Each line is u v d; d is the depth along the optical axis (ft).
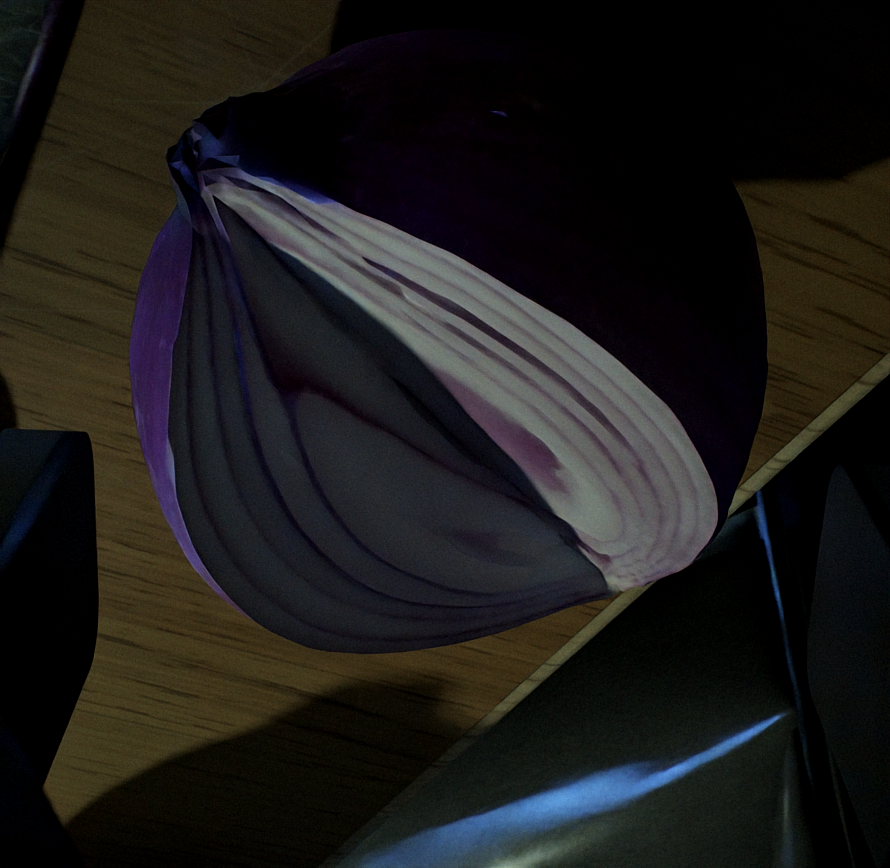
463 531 0.669
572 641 1.029
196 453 0.597
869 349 0.826
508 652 1.028
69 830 1.190
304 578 0.638
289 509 0.621
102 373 0.820
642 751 3.353
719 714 3.279
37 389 0.827
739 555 3.435
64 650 0.468
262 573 0.627
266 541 0.624
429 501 0.656
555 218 0.538
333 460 0.624
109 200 0.733
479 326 0.566
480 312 0.559
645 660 3.420
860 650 0.453
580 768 3.422
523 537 0.687
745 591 3.378
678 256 0.556
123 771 1.127
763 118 0.710
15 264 0.761
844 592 0.473
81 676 0.493
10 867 0.260
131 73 0.681
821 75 0.694
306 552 0.635
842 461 4.875
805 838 3.042
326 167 0.549
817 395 0.851
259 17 0.662
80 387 0.827
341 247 0.561
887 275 0.786
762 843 3.405
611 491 0.633
